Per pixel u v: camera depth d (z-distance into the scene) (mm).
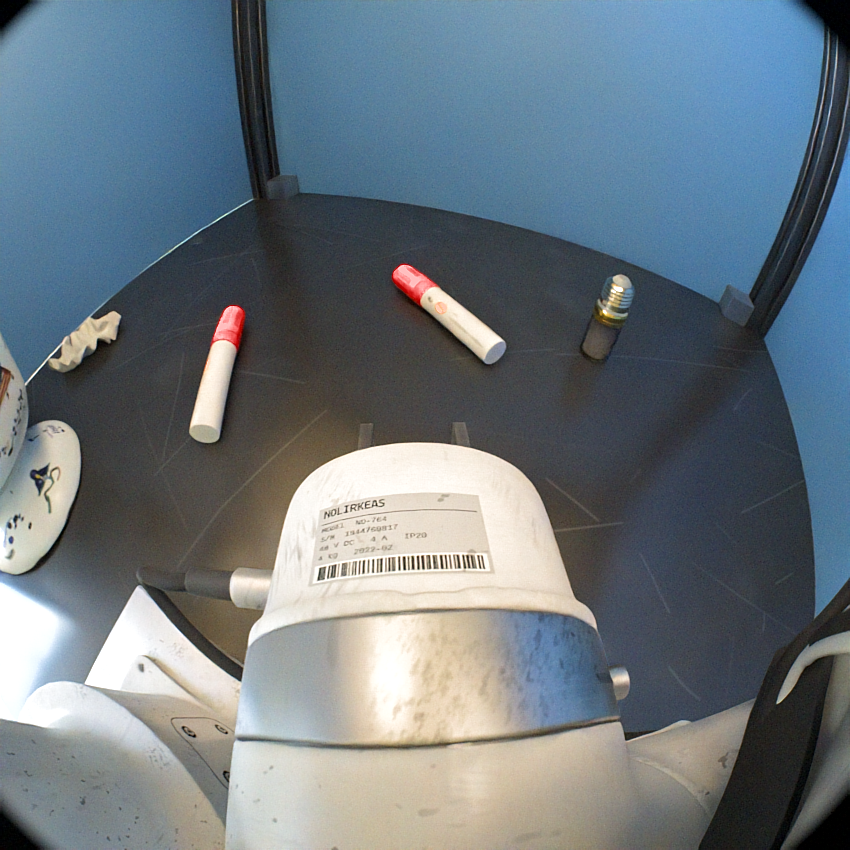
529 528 85
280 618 56
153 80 270
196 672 152
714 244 366
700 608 185
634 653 174
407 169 486
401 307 358
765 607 176
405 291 358
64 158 227
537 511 93
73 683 79
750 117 213
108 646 149
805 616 161
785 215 270
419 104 399
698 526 222
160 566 199
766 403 301
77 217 290
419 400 288
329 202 539
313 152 509
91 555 195
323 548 77
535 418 280
